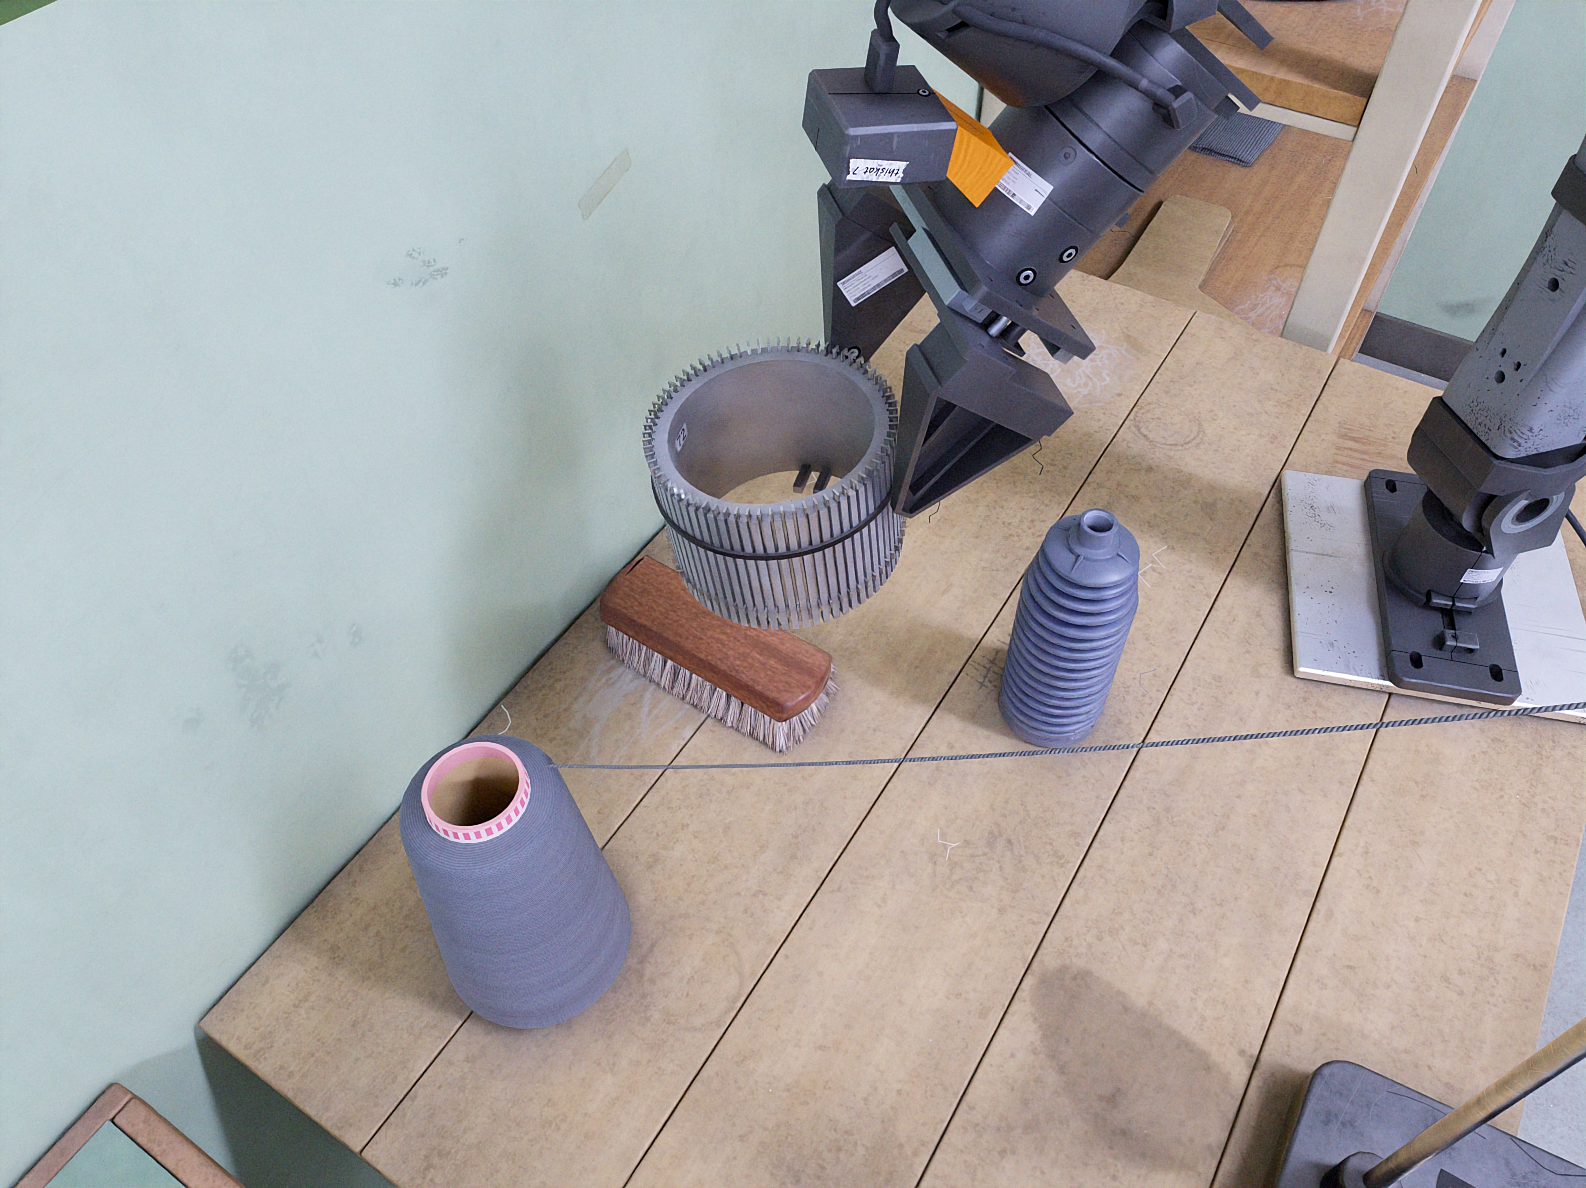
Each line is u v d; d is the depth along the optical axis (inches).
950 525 33.14
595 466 29.34
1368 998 24.38
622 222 26.20
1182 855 26.52
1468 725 28.63
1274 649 30.19
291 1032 24.24
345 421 21.44
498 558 27.35
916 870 26.37
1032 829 26.99
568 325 26.03
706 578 21.19
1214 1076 23.42
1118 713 29.00
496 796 22.26
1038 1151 22.58
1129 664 29.95
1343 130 35.09
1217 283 53.17
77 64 14.95
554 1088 23.45
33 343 15.92
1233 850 26.58
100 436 17.34
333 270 19.80
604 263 26.24
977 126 17.13
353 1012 24.49
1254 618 30.85
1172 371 37.28
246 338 18.85
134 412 17.66
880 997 24.54
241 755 22.65
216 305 18.13
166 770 21.14
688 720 29.04
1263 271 53.71
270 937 25.75
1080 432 35.53
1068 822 27.09
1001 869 26.36
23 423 16.26
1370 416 35.80
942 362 17.16
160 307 17.33
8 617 17.25
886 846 26.76
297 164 18.35
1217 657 30.05
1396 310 78.52
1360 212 36.26
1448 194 71.94
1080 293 39.96
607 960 23.69
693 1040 24.02
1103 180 16.88
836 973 24.88
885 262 20.52
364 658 24.64
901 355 37.98
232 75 16.82
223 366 18.69
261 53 17.07
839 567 20.62
